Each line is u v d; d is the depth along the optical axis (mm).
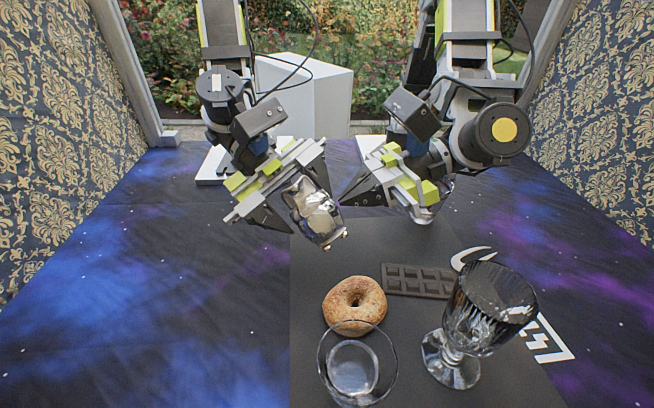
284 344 384
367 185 380
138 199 626
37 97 478
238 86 369
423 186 359
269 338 390
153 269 477
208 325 403
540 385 348
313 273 474
